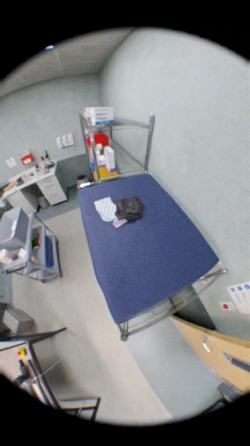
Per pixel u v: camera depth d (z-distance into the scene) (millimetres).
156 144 709
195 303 854
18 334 856
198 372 798
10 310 898
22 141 1300
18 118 927
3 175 1485
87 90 1177
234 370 284
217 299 601
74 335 1117
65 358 863
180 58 186
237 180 334
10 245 862
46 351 850
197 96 281
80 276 1662
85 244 1994
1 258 728
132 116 801
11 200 1632
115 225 529
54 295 1416
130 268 426
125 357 1011
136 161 1105
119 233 511
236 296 445
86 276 1675
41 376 300
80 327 1207
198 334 670
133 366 928
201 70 178
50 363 742
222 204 442
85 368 827
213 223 527
